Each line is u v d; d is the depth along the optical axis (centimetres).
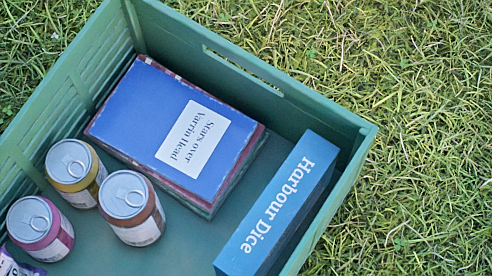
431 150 108.4
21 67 111.8
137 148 100.9
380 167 107.4
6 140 88.2
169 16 92.7
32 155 97.4
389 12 114.8
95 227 104.5
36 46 113.3
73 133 105.0
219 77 102.2
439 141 108.8
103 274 102.6
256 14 114.7
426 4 114.9
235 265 89.4
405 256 103.6
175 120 102.0
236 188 106.1
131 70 104.1
